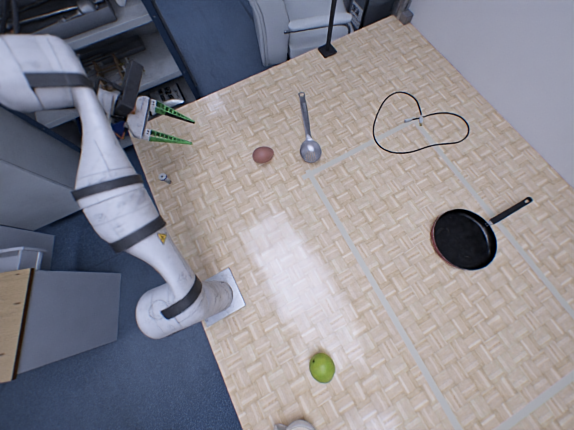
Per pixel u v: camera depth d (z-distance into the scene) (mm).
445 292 720
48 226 1681
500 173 833
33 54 302
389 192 821
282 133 901
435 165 847
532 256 747
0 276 1018
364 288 729
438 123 899
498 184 821
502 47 804
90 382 1390
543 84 754
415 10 1012
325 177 842
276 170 855
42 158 1333
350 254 760
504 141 870
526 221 780
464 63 936
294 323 704
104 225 357
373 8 1665
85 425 1328
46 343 1051
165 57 1471
